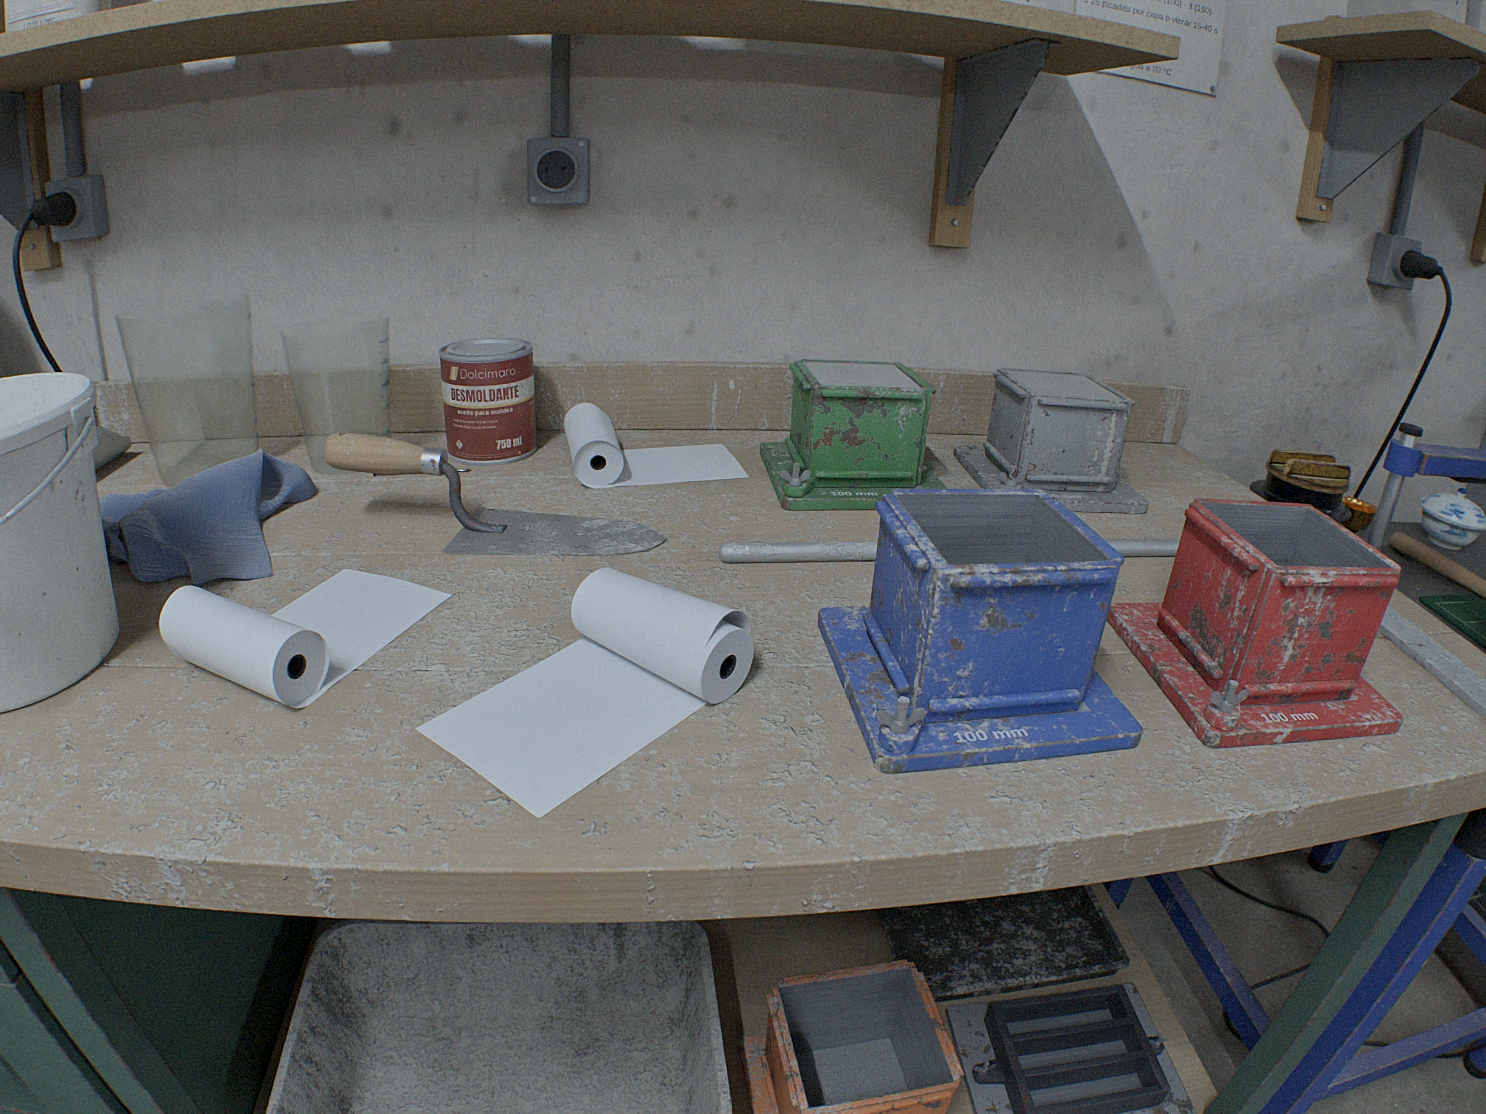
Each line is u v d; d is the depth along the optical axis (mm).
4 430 375
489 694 501
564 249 918
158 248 843
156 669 494
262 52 743
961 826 420
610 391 961
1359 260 1018
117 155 785
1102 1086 868
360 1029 887
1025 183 938
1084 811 430
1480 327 1085
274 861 363
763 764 460
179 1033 672
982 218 953
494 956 942
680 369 959
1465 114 926
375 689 498
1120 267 996
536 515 744
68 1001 487
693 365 959
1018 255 978
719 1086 763
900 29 697
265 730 451
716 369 964
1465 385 1130
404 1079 853
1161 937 1332
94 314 862
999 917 1140
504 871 377
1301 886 1423
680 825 413
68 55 574
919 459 817
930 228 948
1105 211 962
